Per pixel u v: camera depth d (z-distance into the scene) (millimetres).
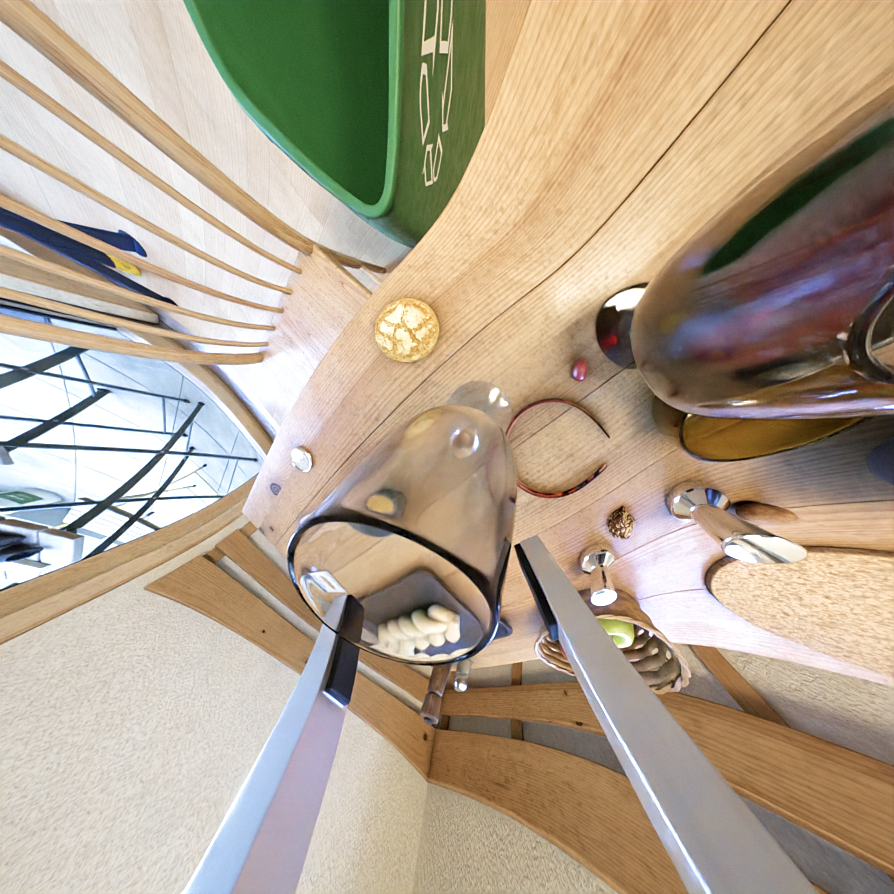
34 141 1086
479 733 941
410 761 965
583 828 700
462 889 831
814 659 367
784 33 184
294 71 514
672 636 421
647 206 204
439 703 579
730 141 193
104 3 876
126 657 717
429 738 1038
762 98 189
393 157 410
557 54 194
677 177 199
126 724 693
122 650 719
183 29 836
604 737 758
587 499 345
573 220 215
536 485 356
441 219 239
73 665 693
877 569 289
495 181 217
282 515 542
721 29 185
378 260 913
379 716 950
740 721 655
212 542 900
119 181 1055
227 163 916
